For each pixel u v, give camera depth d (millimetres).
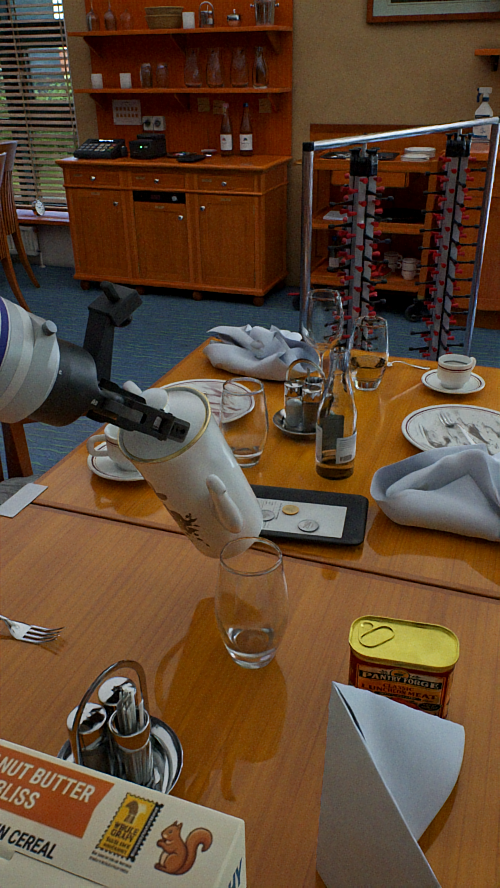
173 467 735
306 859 596
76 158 4448
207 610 866
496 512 998
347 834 529
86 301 4565
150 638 826
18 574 933
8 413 589
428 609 861
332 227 1895
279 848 605
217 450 764
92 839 290
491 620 843
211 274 4412
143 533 1009
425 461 1061
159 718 725
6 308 562
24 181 5300
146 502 1079
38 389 584
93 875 277
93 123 4772
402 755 574
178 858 282
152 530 1015
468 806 636
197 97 4452
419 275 4226
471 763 674
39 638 826
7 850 286
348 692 503
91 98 4516
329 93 4198
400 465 1063
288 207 4573
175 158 4372
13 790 310
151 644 817
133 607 873
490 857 595
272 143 4418
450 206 2213
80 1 4455
